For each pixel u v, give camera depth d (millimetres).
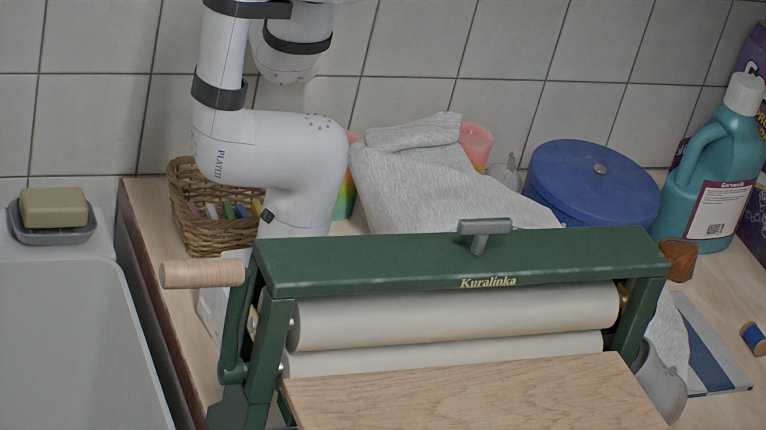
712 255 1990
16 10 1605
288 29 1527
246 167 1424
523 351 1448
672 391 1581
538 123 2018
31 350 1748
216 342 1565
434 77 1900
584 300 1442
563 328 1444
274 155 1428
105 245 1738
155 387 1548
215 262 1252
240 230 1670
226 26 1364
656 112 2094
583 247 1421
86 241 1735
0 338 1719
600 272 1399
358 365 1367
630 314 1472
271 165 1431
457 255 1354
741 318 1871
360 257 1313
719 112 1893
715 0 2005
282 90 1818
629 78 2035
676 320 1796
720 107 1899
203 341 1570
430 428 1313
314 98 1845
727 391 1718
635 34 1987
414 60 1869
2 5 1594
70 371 1790
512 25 1895
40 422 1816
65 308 1734
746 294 1925
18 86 1666
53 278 1703
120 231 1817
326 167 1453
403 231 1693
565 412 1379
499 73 1936
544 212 1772
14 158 1724
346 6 1778
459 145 1857
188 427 1542
